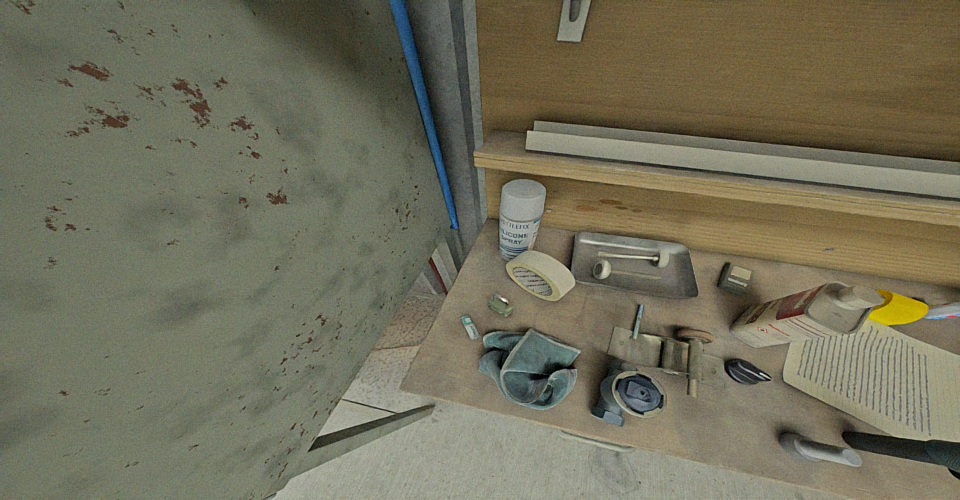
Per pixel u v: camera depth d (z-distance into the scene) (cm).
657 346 40.9
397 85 30.4
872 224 39.5
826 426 34.5
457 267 79.0
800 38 23.3
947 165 28.6
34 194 11.1
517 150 34.5
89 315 13.5
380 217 34.6
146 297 15.4
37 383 12.6
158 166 14.3
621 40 26.0
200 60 14.7
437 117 45.2
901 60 23.3
